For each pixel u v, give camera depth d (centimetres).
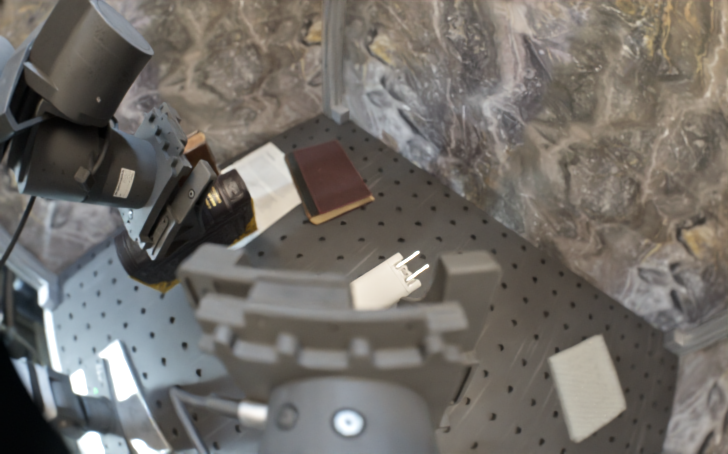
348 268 40.7
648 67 24.4
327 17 52.2
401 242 47.9
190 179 15.4
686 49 19.7
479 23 36.9
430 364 5.9
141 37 8.7
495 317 38.5
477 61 40.6
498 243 50.1
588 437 21.8
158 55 27.2
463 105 46.6
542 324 38.1
